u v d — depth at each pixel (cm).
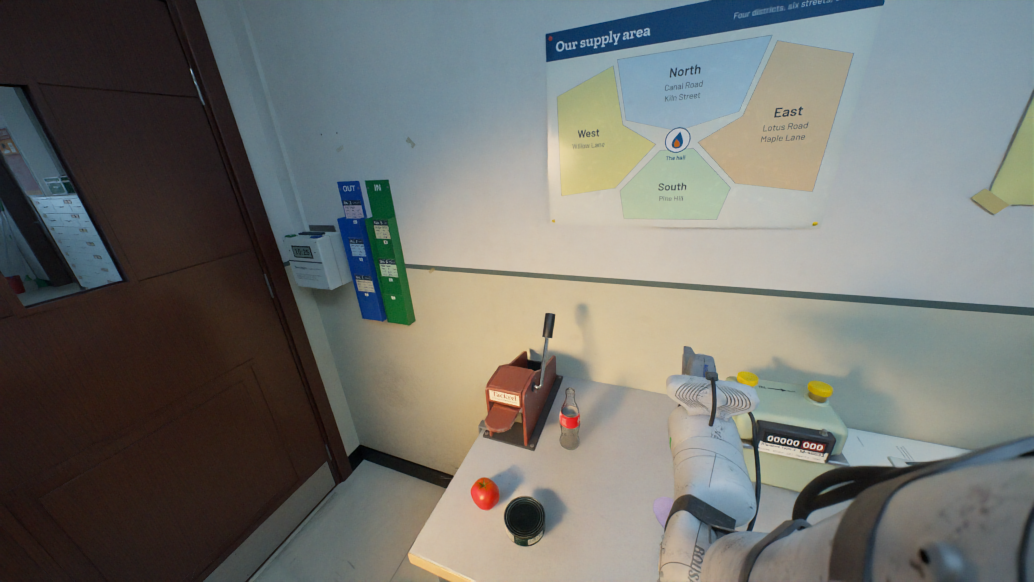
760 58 68.9
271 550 143.4
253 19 110.4
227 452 124.2
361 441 183.8
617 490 77.0
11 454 81.1
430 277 123.0
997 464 5.2
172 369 107.9
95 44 87.8
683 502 30.4
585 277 100.8
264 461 137.1
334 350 161.9
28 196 449.2
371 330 146.3
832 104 67.3
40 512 85.9
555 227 98.5
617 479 79.5
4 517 80.7
